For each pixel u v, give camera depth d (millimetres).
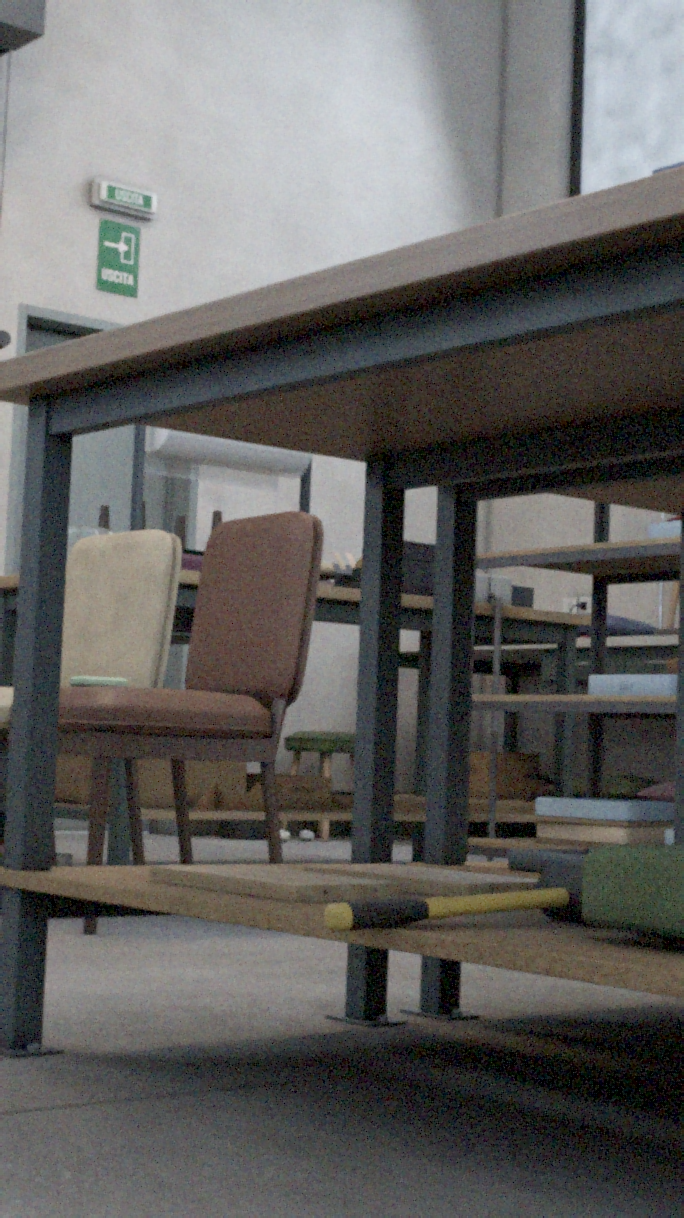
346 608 5354
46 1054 2221
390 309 1780
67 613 4657
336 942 3656
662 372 2019
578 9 8778
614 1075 2235
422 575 5538
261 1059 2252
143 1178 1613
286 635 3933
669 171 1450
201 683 4165
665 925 1560
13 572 7385
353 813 2627
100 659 4499
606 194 1501
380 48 8534
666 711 4586
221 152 7928
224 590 4153
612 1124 1933
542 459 2400
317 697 8146
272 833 3889
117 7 7617
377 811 2604
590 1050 2427
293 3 8214
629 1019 2725
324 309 1790
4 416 7206
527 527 8644
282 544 4002
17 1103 1923
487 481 2685
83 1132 1793
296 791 5479
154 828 7741
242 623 4061
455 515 2724
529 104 8871
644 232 1488
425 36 8719
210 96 7902
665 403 2193
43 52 7383
